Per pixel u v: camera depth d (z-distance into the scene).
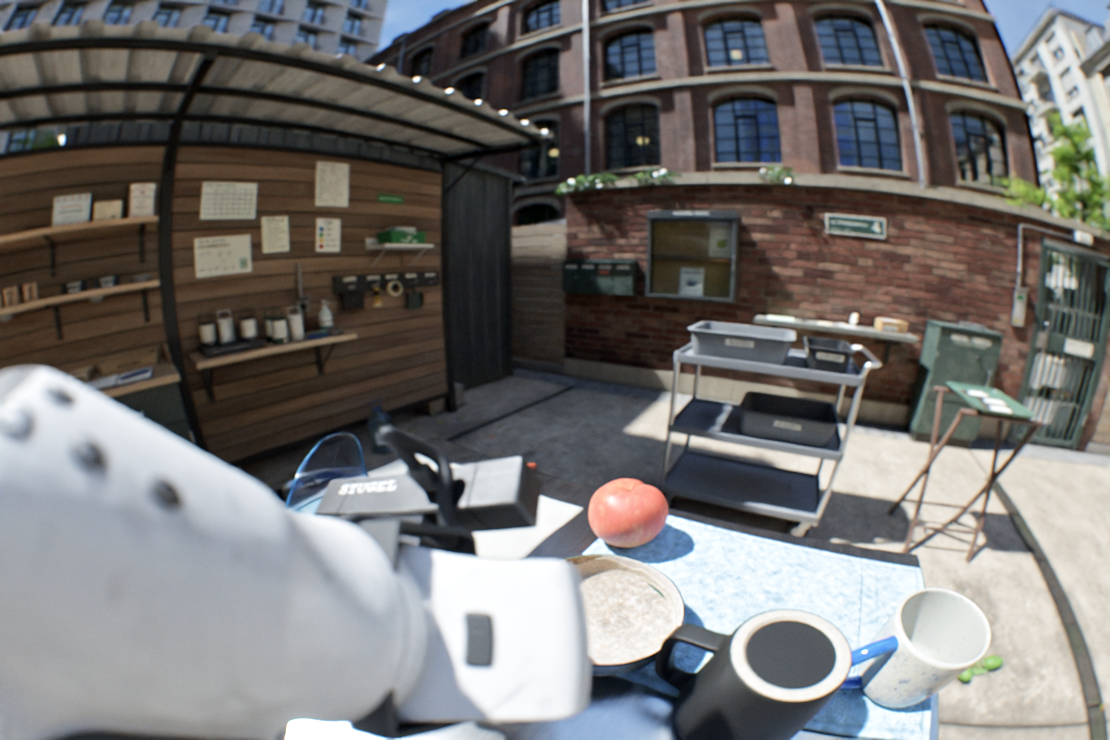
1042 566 0.718
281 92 1.122
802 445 1.420
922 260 2.201
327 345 2.133
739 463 1.943
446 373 2.999
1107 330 1.158
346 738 0.144
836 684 0.114
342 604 0.079
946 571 0.988
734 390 3.321
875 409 2.661
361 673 0.072
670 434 1.658
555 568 0.119
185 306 1.367
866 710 0.138
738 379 3.292
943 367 2.042
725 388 3.362
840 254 2.576
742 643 0.158
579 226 3.742
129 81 0.577
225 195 1.399
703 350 1.568
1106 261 1.082
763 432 1.502
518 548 0.393
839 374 1.229
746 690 0.128
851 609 0.250
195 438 1.465
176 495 0.052
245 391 1.710
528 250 4.130
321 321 1.947
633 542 0.364
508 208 3.706
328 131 1.723
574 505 0.482
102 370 0.899
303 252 1.870
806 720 0.114
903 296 2.367
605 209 3.542
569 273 3.795
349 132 1.835
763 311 3.041
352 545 0.104
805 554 0.345
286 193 1.685
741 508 1.544
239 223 1.512
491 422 2.929
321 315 1.938
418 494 0.175
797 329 2.919
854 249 2.502
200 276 1.403
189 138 1.289
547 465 2.263
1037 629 0.450
